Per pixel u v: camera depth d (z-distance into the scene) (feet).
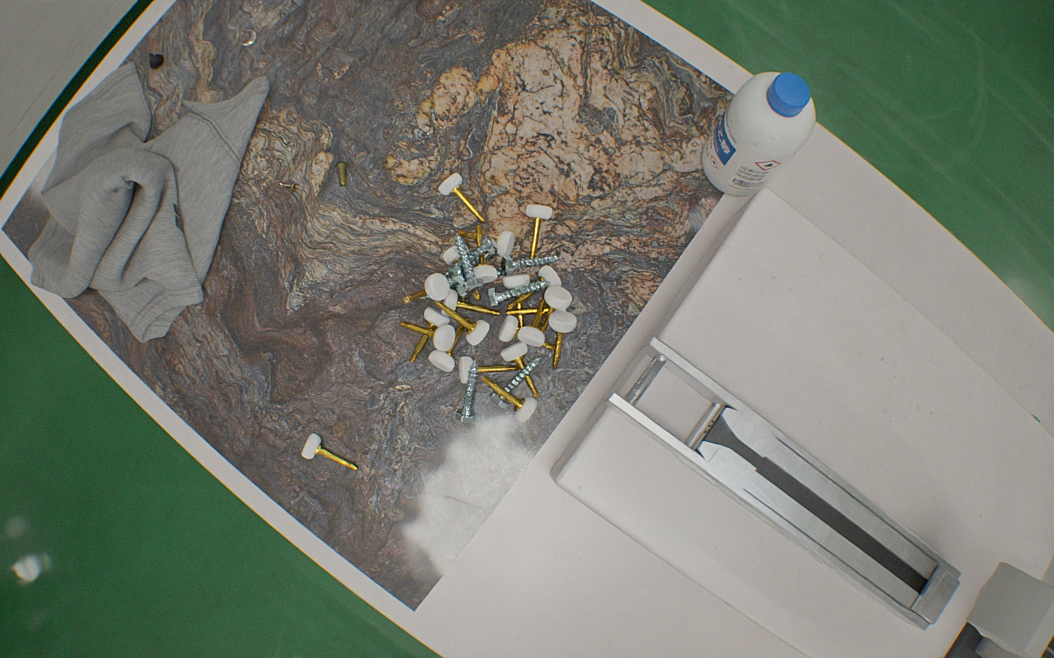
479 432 2.180
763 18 5.953
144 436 5.405
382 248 2.262
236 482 2.155
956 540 1.781
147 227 2.112
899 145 5.784
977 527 1.785
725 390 1.723
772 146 1.853
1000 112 5.859
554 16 2.384
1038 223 5.694
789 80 1.741
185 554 5.267
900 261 2.263
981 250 5.648
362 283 2.245
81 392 5.453
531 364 2.144
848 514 1.676
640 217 2.277
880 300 1.883
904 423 1.832
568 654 2.081
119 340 2.218
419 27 2.378
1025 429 1.826
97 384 5.464
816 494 1.690
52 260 2.156
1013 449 1.818
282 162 2.305
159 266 2.105
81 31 5.232
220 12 2.398
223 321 2.227
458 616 2.099
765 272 1.893
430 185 2.291
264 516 2.141
